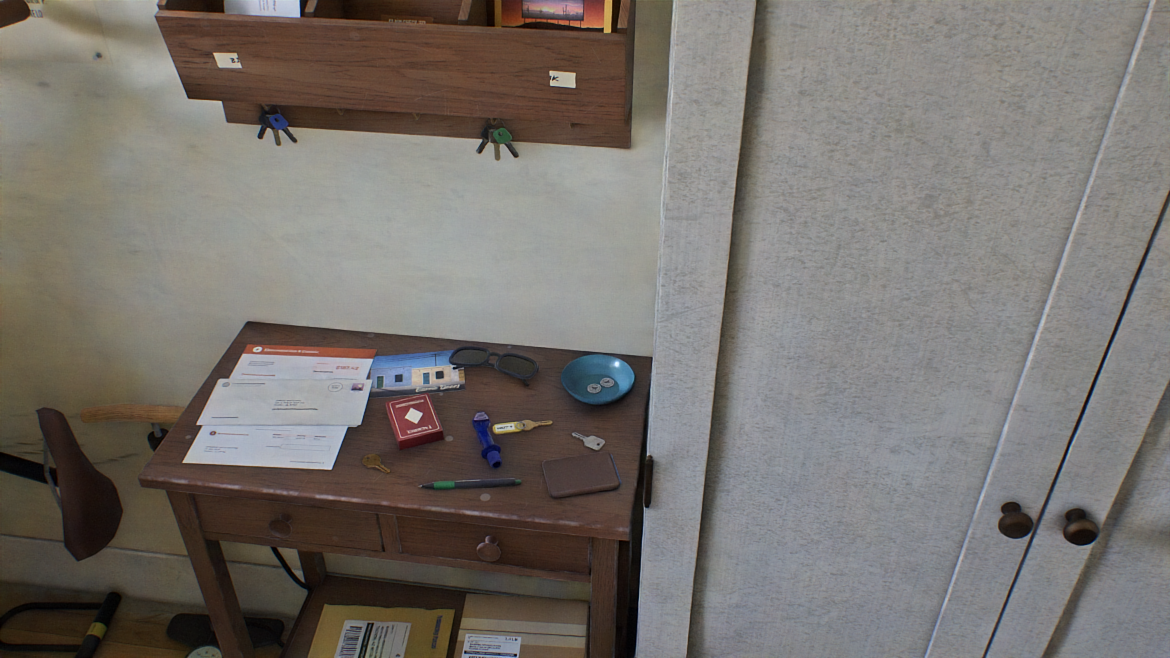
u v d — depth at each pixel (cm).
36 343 179.9
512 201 148.0
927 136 82.4
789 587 117.7
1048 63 77.5
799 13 78.0
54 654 208.4
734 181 86.5
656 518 112.8
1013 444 99.2
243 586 211.6
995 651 118.0
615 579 140.8
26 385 186.8
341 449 143.3
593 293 155.8
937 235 87.7
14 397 189.2
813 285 92.5
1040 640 115.8
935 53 78.3
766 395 101.1
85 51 143.3
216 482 137.9
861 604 117.7
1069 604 112.7
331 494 136.0
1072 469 100.0
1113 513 103.8
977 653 118.7
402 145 145.1
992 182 84.0
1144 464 99.4
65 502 148.2
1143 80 76.5
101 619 211.8
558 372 157.6
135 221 160.3
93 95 147.5
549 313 159.4
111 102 147.8
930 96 80.4
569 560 139.8
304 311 166.4
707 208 88.4
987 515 105.4
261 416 148.4
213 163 151.6
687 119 83.7
